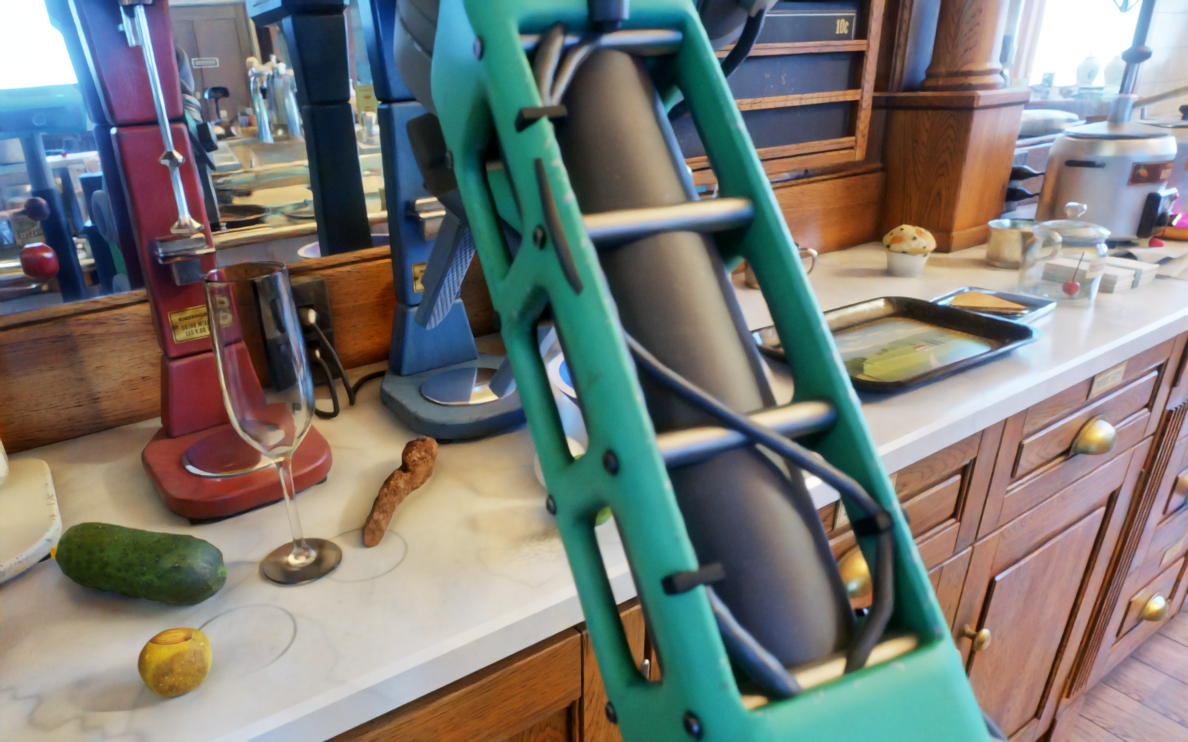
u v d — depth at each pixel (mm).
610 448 161
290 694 428
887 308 967
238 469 626
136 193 615
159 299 652
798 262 179
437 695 494
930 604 158
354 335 901
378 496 597
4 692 442
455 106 216
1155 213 1173
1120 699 1504
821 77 1147
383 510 576
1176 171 1284
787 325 184
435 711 491
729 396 171
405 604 496
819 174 1236
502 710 524
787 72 1108
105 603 517
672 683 154
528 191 177
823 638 158
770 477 167
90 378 767
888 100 1263
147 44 531
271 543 574
